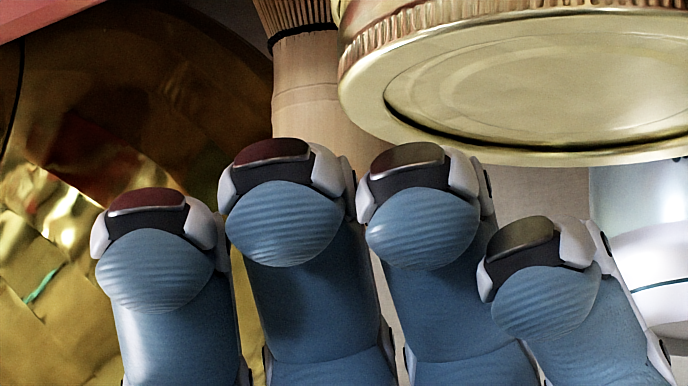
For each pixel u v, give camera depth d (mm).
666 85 214
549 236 153
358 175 318
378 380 194
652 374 177
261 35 475
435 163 157
